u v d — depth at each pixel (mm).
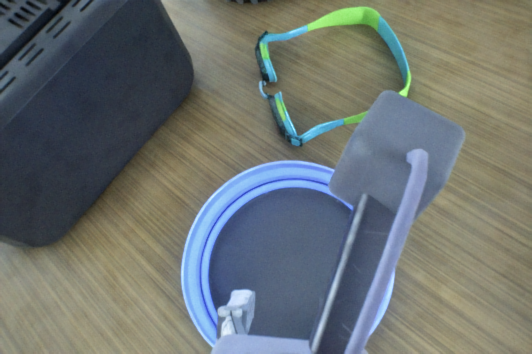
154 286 406
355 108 435
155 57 415
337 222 385
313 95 455
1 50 343
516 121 386
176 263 411
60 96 355
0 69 347
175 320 387
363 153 99
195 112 486
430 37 449
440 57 436
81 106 377
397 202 103
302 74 471
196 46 531
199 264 393
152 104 446
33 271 449
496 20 438
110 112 407
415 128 102
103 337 397
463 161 383
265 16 523
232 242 402
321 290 361
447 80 422
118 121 421
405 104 107
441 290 342
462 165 382
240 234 403
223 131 464
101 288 420
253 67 493
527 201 354
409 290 348
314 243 380
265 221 402
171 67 440
